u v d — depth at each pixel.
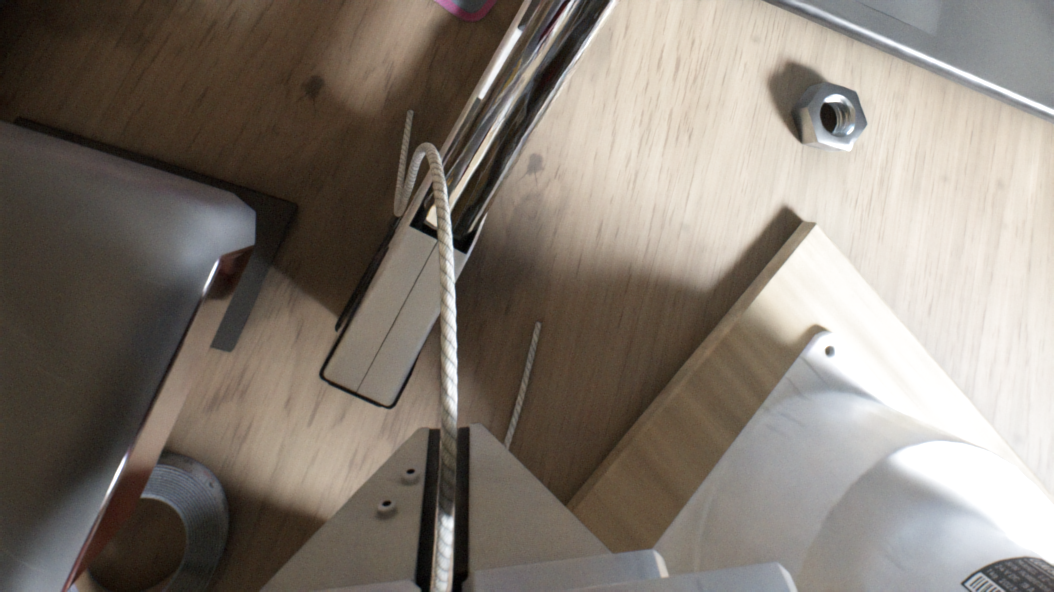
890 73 0.392
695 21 0.364
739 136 0.356
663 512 0.293
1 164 0.112
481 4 0.331
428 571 0.100
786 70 0.373
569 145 0.330
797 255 0.337
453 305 0.127
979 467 0.259
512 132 0.203
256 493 0.265
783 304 0.330
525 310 0.307
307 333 0.281
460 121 0.253
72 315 0.108
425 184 0.234
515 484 0.112
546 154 0.326
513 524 0.103
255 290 0.276
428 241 0.206
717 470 0.299
